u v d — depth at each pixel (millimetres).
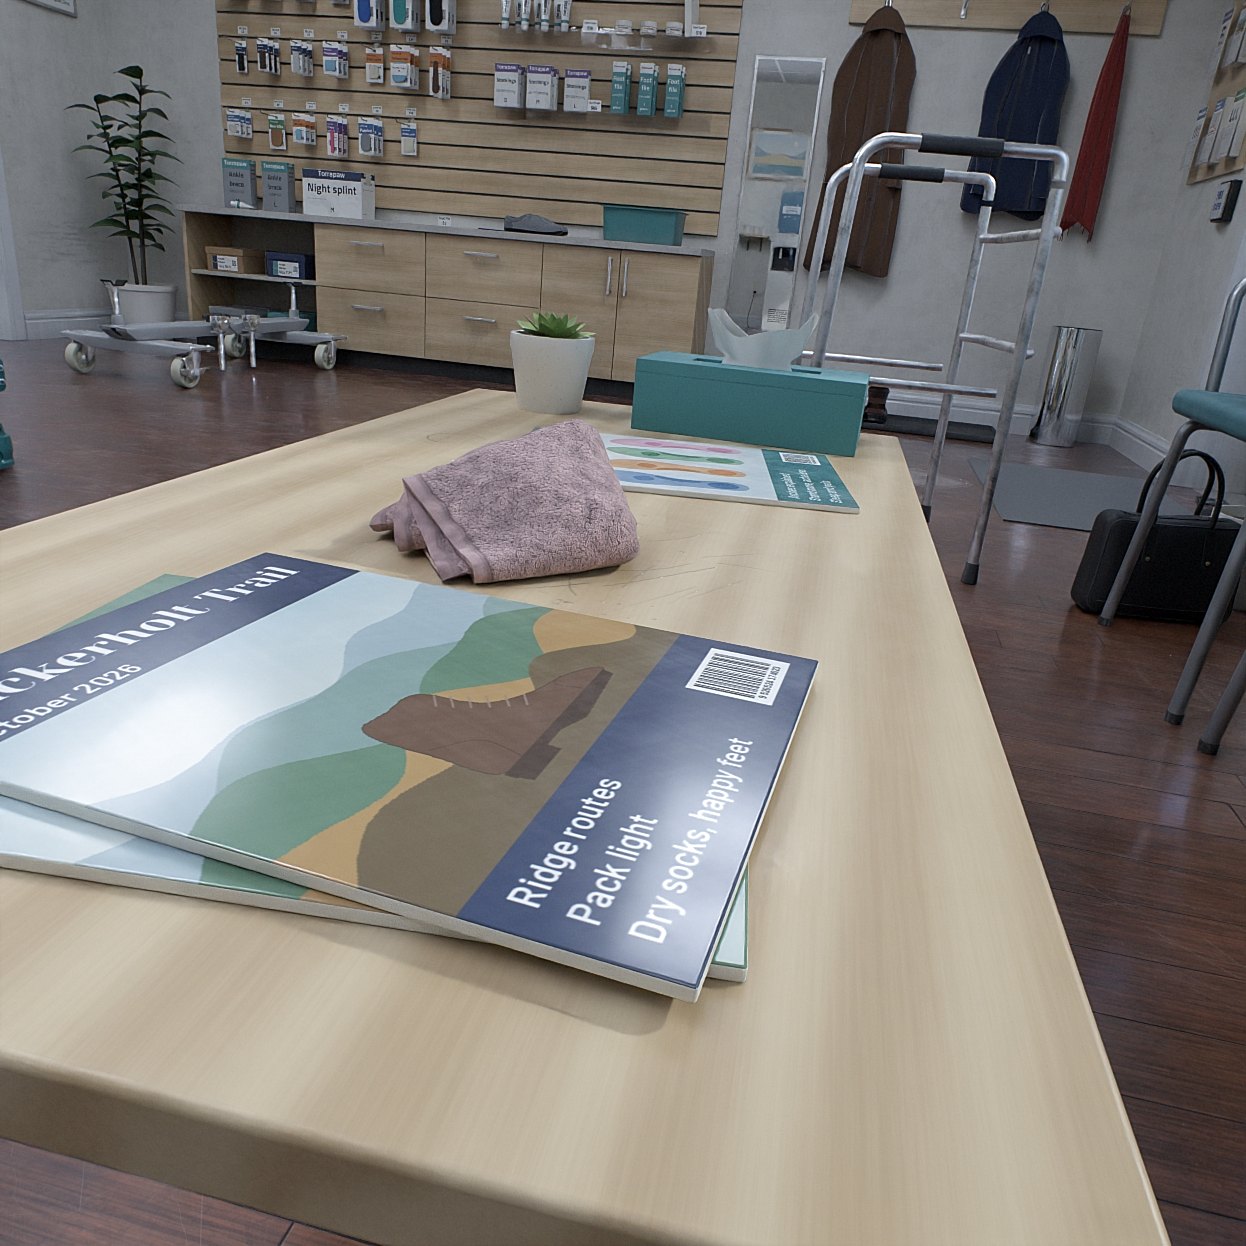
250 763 285
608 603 474
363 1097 190
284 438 2881
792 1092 200
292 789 274
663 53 4137
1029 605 1949
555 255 4154
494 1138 184
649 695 354
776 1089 200
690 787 294
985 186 2272
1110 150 3835
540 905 235
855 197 1821
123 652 350
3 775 268
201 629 376
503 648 384
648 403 956
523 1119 188
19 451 2451
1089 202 3902
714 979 230
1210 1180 695
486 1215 176
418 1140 182
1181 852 1111
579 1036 209
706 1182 179
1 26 4139
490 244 4202
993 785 332
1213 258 3377
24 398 3130
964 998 231
